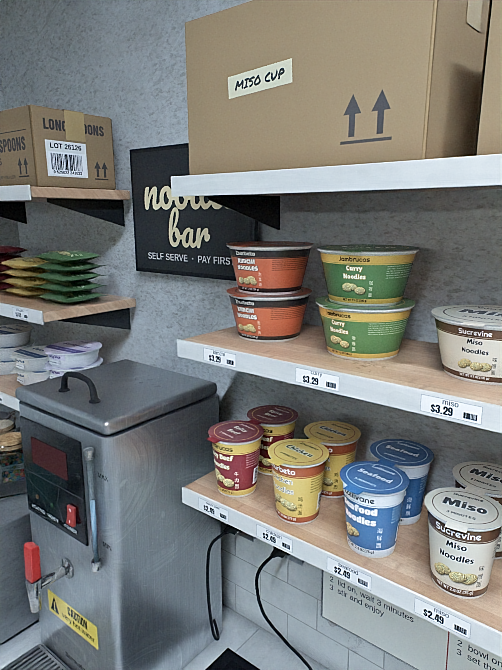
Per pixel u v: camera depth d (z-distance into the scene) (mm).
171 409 998
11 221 1645
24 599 1219
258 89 722
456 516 667
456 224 835
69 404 966
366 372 708
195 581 1122
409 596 690
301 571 1133
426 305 887
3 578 1171
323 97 665
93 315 1275
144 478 967
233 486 909
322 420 1062
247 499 910
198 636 1156
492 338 631
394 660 1023
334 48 645
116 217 1288
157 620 1047
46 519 1064
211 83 775
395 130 614
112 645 992
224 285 1164
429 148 604
